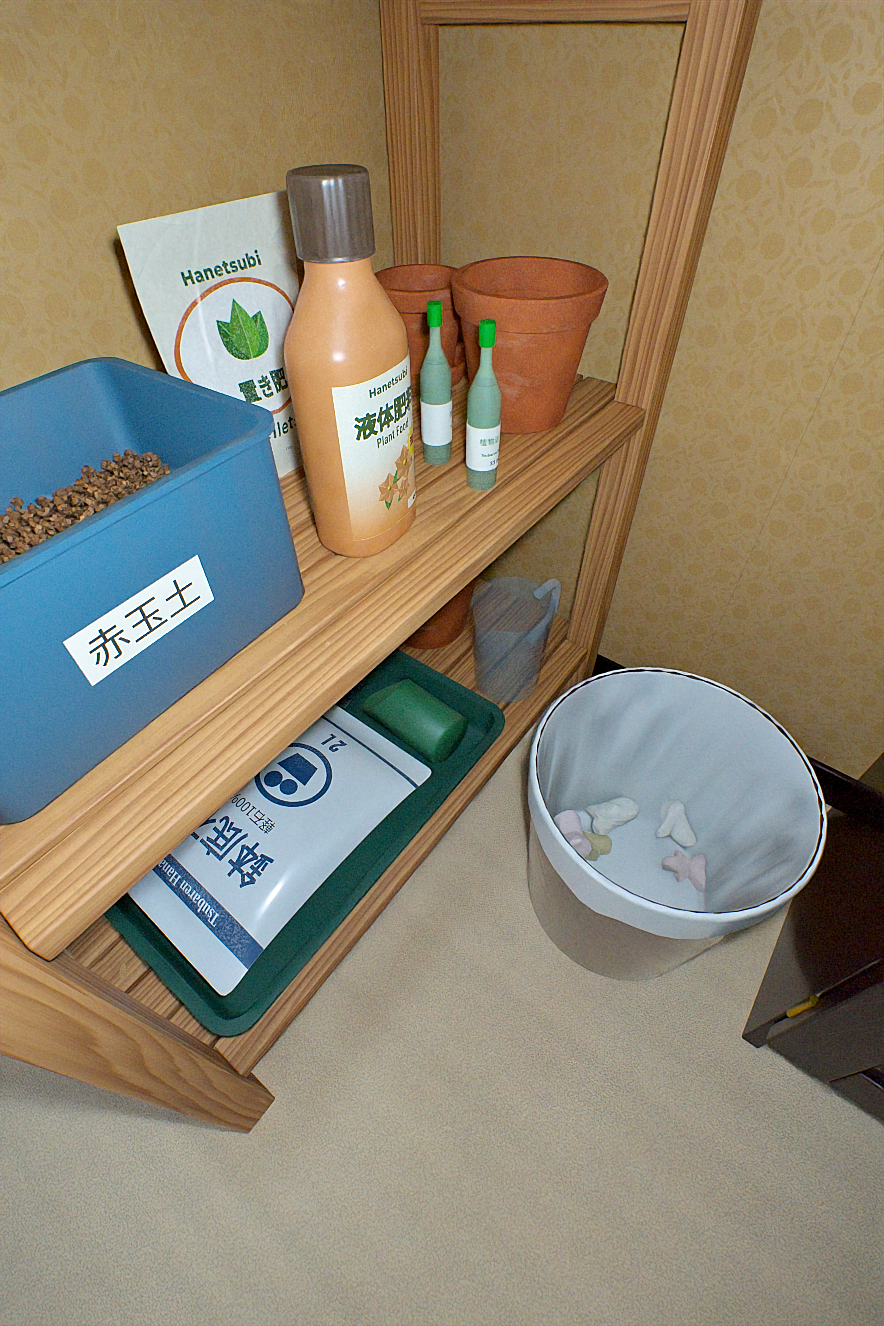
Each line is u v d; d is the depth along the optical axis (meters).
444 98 0.548
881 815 0.542
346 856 0.553
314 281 0.294
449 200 0.604
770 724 0.549
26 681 0.238
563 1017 0.606
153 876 0.534
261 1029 0.489
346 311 0.296
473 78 0.523
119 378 0.345
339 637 0.347
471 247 0.621
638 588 0.755
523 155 0.538
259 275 0.393
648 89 0.455
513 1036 0.595
